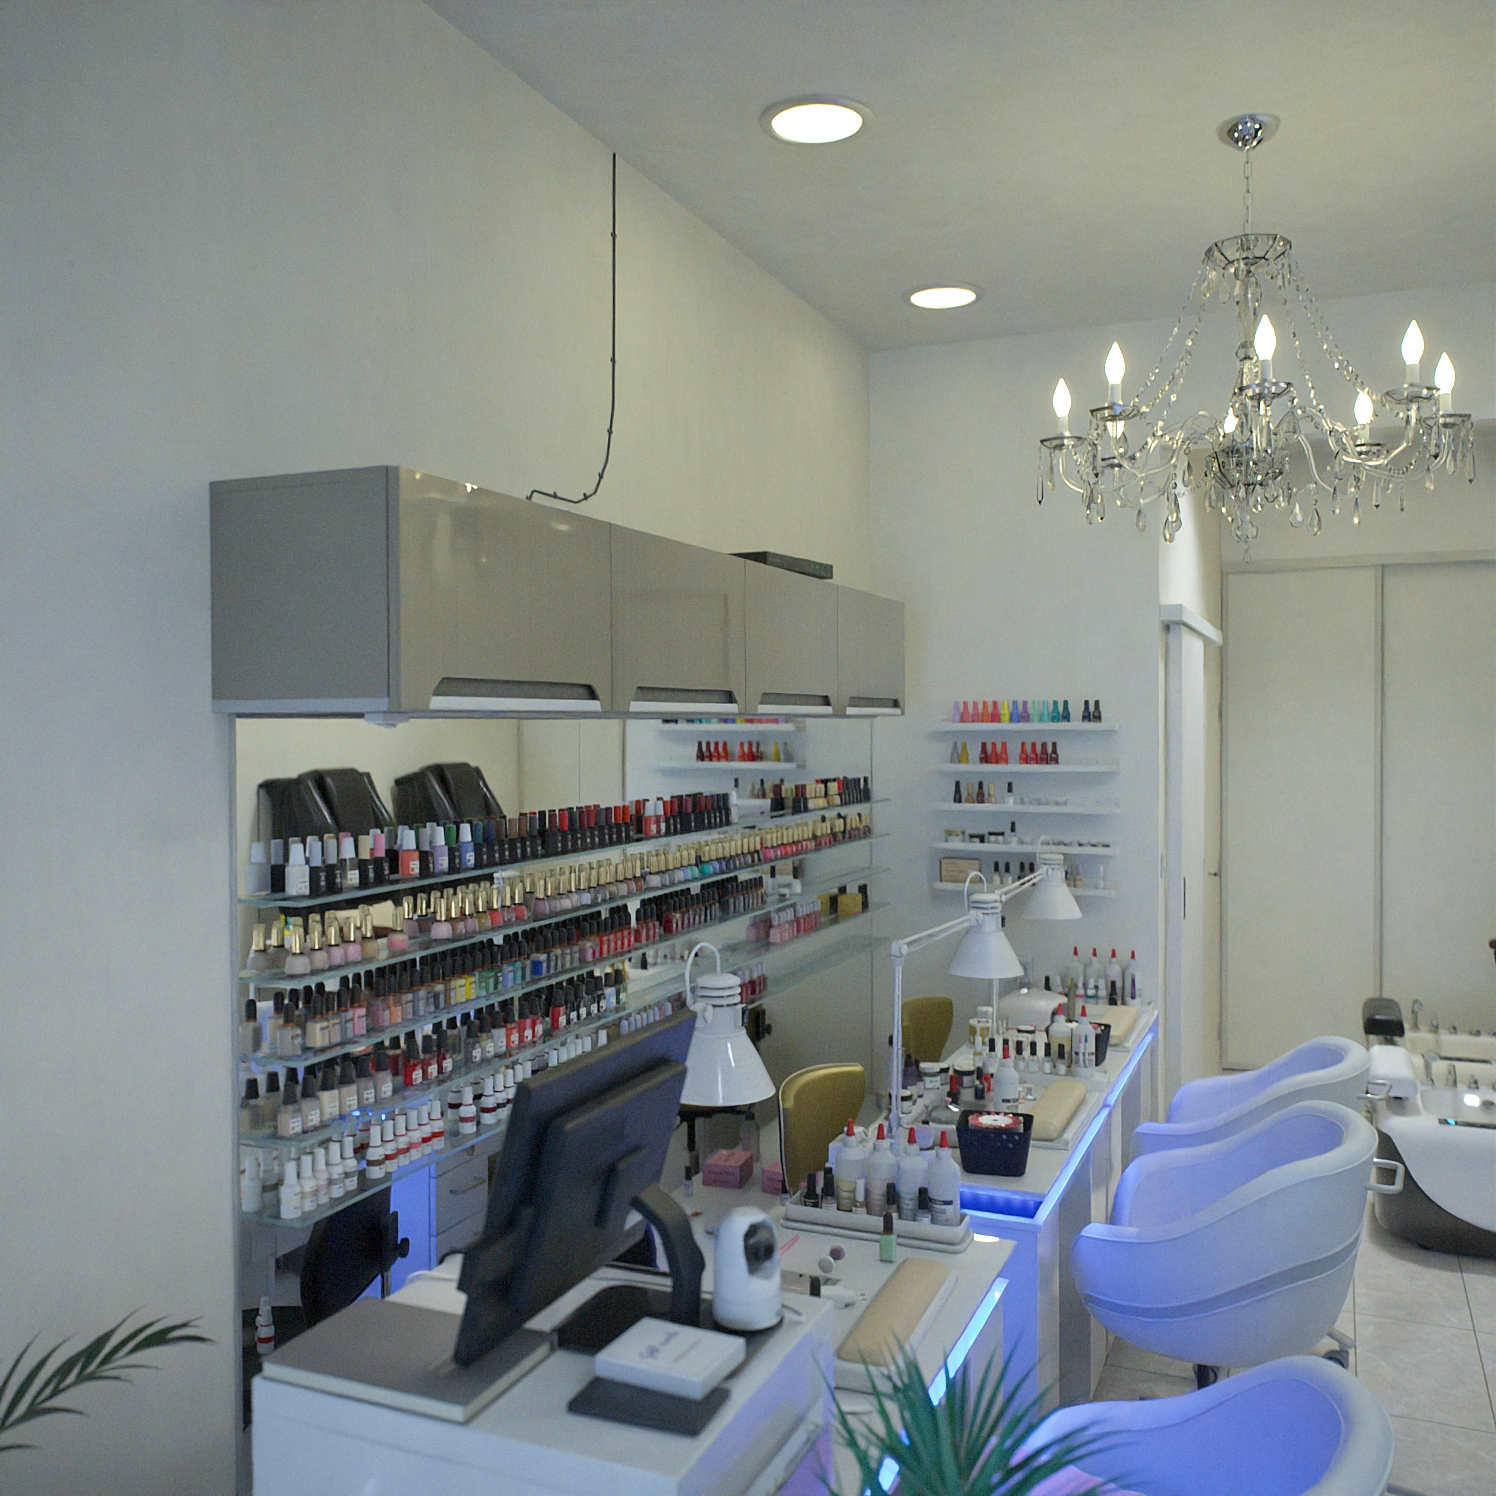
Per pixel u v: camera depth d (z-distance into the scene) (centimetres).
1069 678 447.7
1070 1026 371.9
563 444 286.5
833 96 278.1
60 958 173.9
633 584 244.8
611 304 305.2
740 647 288.8
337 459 221.8
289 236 211.5
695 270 345.0
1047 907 415.3
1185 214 345.0
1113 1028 390.6
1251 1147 315.5
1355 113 287.9
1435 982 636.2
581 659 228.1
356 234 225.9
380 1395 134.0
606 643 235.9
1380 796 639.7
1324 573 648.7
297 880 206.0
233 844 200.1
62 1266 174.4
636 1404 131.8
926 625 466.4
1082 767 437.7
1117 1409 215.8
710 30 252.3
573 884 281.1
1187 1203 321.1
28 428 169.5
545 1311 155.3
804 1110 332.6
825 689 336.8
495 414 263.4
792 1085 330.4
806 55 261.9
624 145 302.5
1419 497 630.6
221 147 198.6
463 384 253.7
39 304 170.9
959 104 283.0
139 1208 185.5
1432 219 349.1
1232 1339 264.8
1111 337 440.7
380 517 184.9
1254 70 268.7
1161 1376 357.9
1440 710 633.6
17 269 168.0
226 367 199.6
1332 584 647.4
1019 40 256.5
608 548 236.4
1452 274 392.3
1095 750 444.8
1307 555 649.8
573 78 270.9
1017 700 454.6
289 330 211.6
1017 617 454.1
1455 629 630.6
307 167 215.2
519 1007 264.3
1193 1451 208.8
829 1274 230.3
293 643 191.1
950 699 463.5
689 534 342.3
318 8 217.4
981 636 459.0
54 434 172.9
